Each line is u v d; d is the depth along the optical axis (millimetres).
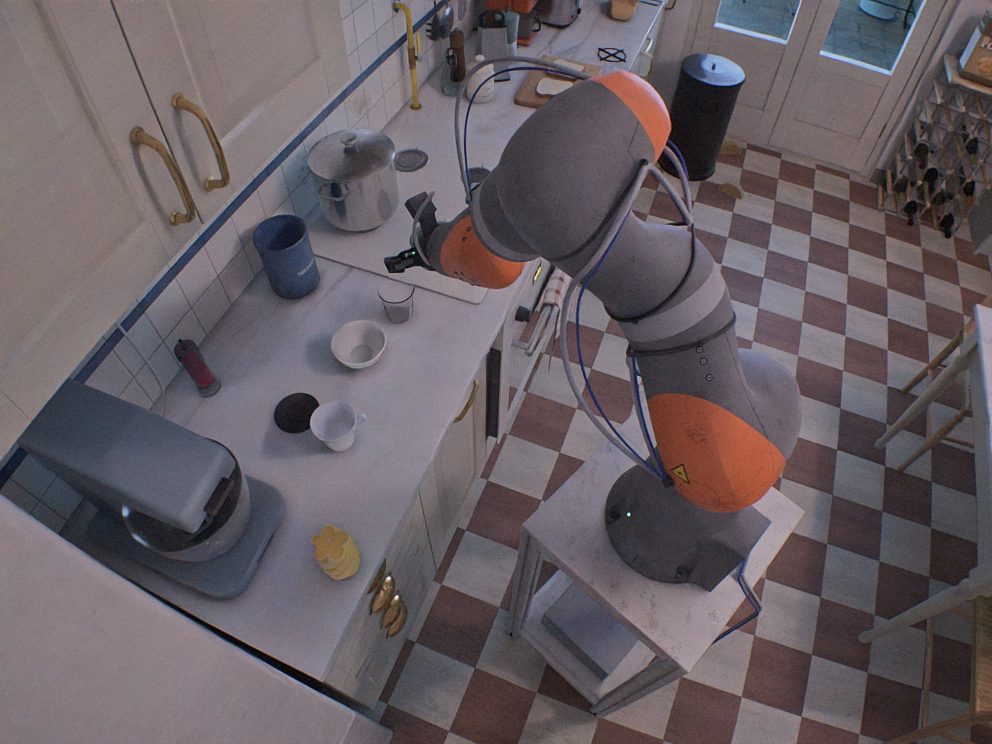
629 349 779
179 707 522
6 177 521
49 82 531
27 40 492
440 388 1317
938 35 2527
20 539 307
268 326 1409
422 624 1897
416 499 1374
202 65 718
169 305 1240
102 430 872
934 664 1793
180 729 533
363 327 1366
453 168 1731
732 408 714
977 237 2909
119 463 848
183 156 738
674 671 1018
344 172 1382
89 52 557
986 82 2354
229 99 781
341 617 1043
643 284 662
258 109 849
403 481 1193
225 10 712
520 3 2034
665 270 658
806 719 1720
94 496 988
